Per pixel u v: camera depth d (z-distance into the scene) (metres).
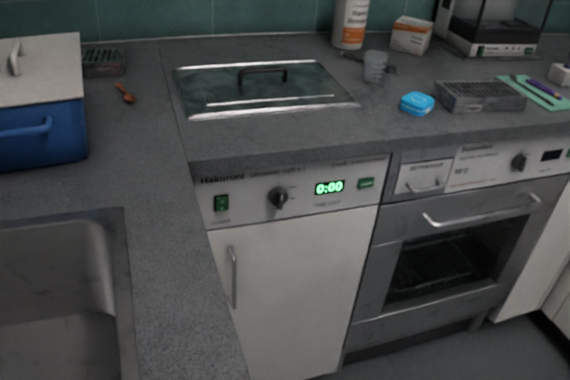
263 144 0.817
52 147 0.691
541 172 1.131
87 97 0.914
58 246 0.625
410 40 1.265
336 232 1.001
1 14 1.050
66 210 0.631
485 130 0.944
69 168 0.712
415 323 1.352
